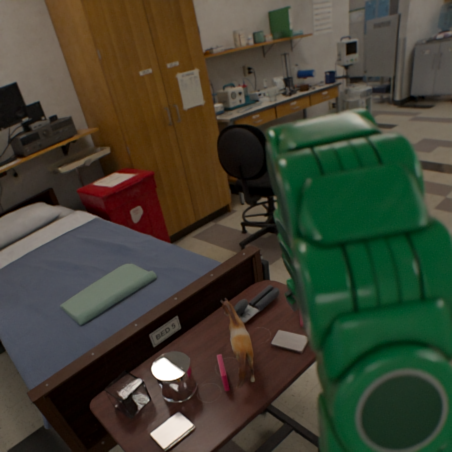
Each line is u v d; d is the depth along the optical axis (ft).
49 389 3.294
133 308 4.626
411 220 0.711
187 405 3.108
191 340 3.716
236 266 4.158
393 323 0.721
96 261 5.930
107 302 4.729
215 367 3.359
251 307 3.791
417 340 0.716
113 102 7.714
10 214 8.212
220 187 10.659
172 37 7.734
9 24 7.105
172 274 5.041
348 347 0.759
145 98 8.092
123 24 6.975
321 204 0.787
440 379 0.698
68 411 3.554
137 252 5.767
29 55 7.653
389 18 16.271
